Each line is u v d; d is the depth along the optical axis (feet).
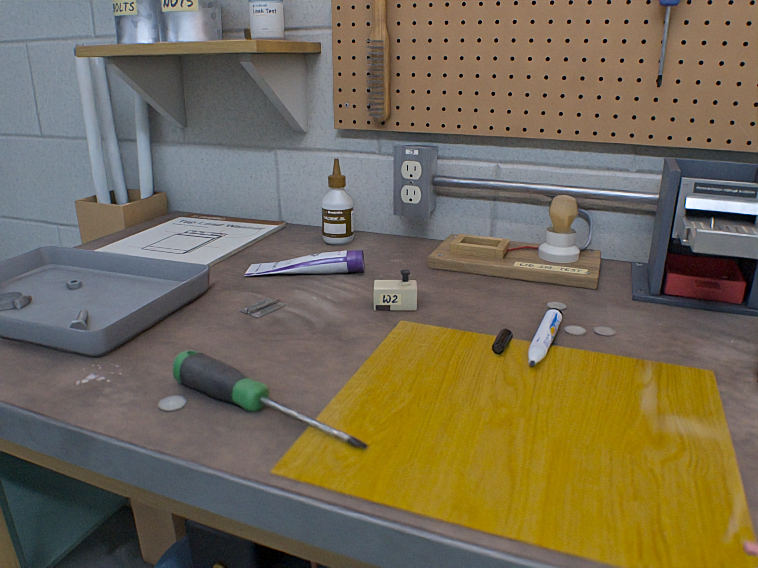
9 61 4.122
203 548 3.164
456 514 1.321
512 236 3.177
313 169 3.493
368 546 1.345
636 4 2.545
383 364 1.975
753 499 1.351
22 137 4.315
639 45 2.594
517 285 2.663
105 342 2.000
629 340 2.142
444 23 2.878
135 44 2.897
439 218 3.299
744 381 1.859
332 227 3.184
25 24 3.957
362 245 3.225
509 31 2.779
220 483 1.465
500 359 2.005
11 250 4.785
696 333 2.193
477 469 1.468
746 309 2.336
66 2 3.767
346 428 1.634
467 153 3.121
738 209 2.215
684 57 2.542
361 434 1.608
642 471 1.451
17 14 3.955
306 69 3.302
